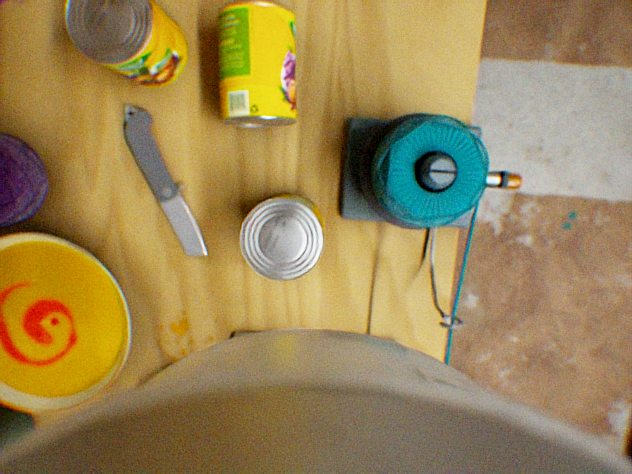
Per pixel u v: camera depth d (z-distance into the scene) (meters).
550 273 1.277
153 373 0.539
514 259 1.273
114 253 0.519
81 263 0.484
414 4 0.473
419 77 0.483
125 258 0.519
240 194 0.506
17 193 0.452
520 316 1.297
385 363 0.065
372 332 0.525
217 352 0.071
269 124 0.484
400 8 0.474
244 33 0.410
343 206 0.494
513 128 1.222
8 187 0.443
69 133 0.501
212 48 0.484
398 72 0.483
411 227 0.441
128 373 0.540
